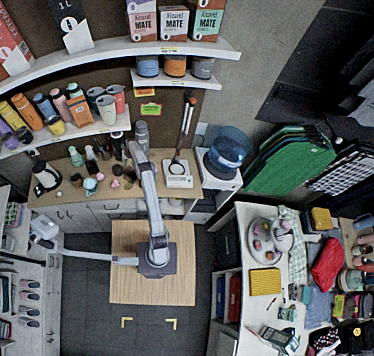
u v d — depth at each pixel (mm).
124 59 460
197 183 1006
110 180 1175
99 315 2004
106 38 358
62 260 2097
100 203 1251
